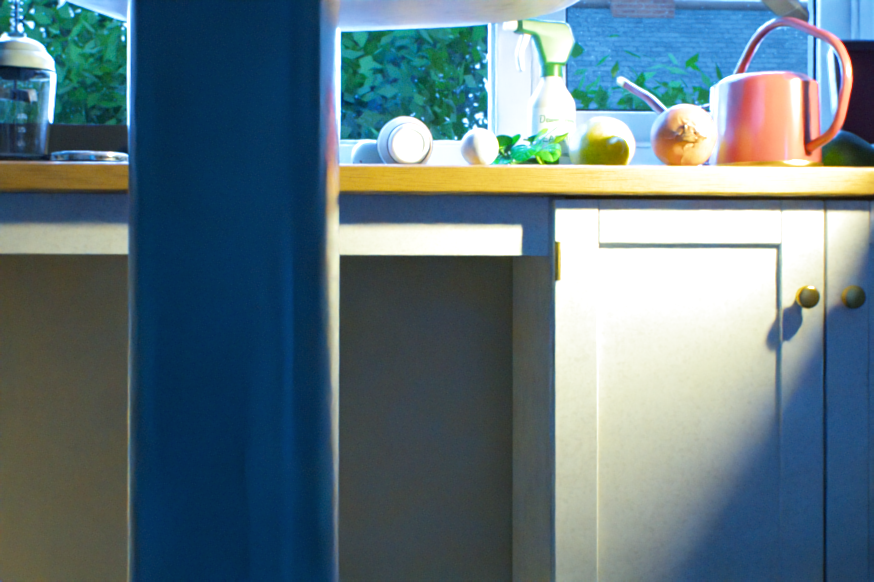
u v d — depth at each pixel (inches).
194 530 47.49
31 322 86.31
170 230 47.76
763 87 75.38
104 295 86.61
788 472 74.15
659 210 73.77
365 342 87.64
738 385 74.27
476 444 88.06
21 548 86.22
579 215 73.48
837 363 74.34
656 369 73.99
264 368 47.07
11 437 86.21
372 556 87.61
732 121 76.33
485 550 88.07
